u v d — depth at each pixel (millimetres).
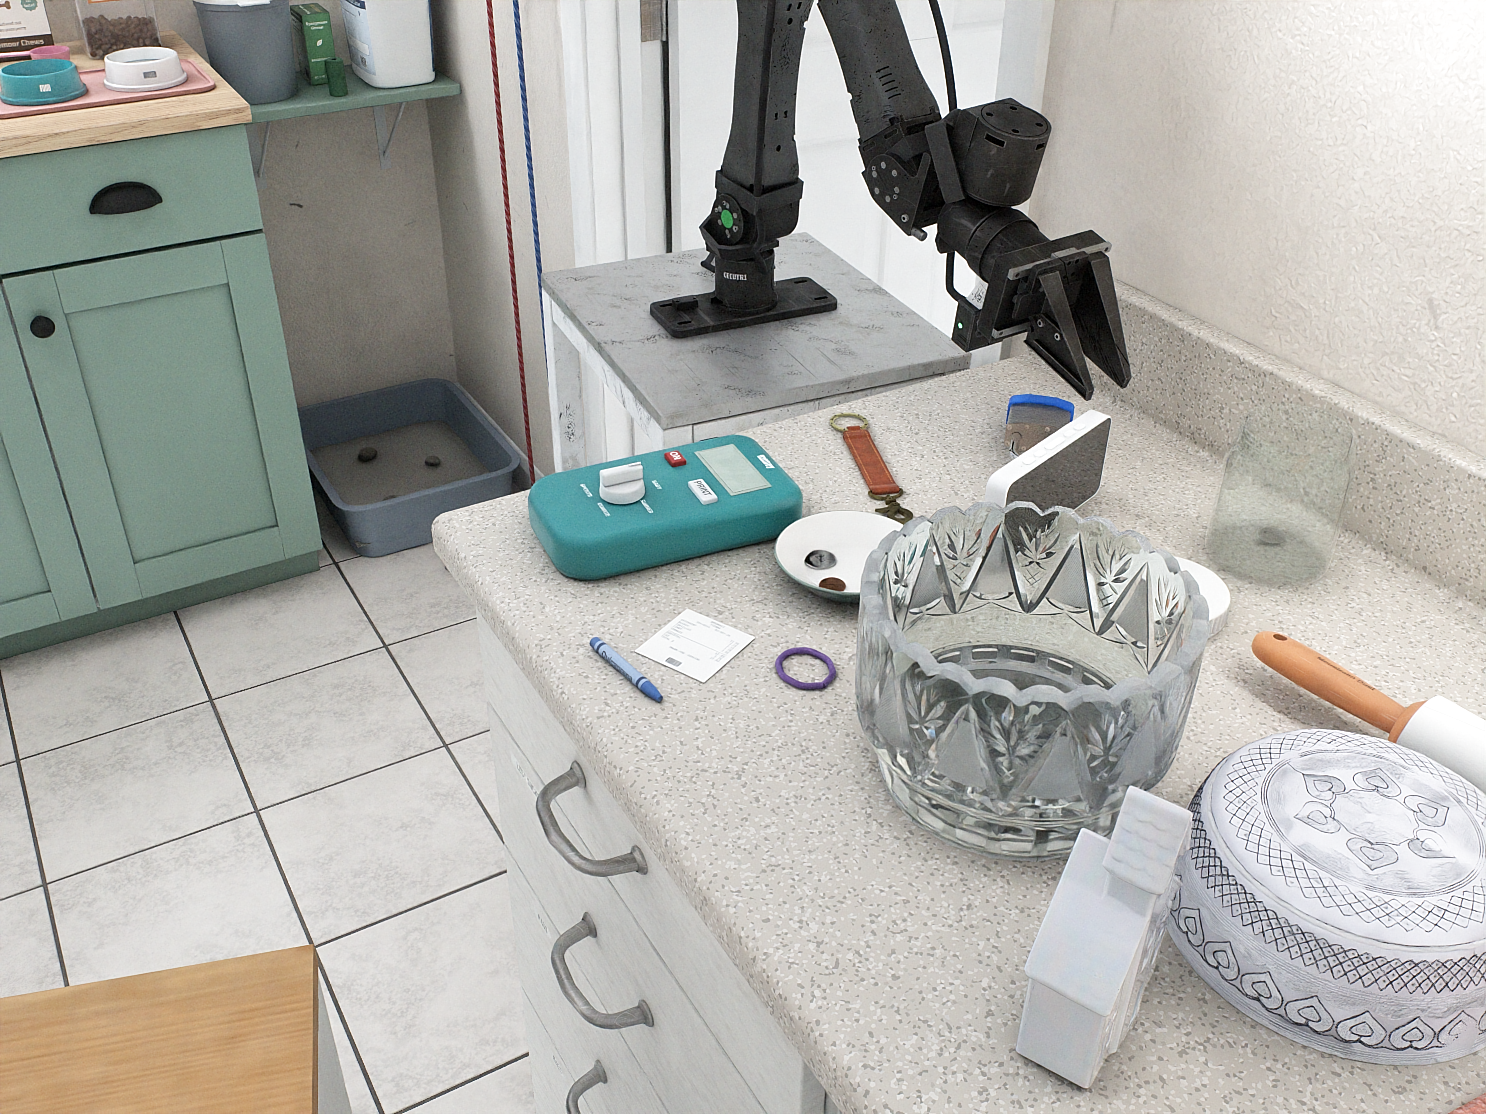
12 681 2326
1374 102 955
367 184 2769
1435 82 912
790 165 1324
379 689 2318
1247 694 892
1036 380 1272
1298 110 1010
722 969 839
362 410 2945
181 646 2412
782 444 1166
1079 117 1205
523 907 1268
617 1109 1169
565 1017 1243
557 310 1497
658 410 1253
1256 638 890
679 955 904
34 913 1902
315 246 2776
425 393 3002
